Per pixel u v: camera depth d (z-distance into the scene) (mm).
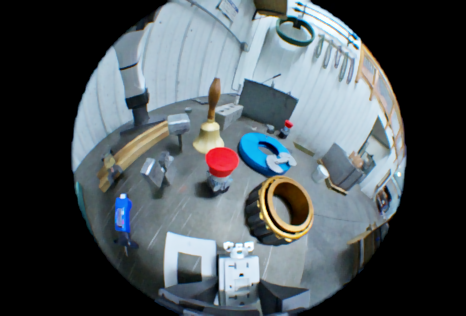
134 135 185
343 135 1641
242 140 258
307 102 1681
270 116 446
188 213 117
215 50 484
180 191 138
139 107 180
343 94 1113
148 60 162
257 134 310
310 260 493
